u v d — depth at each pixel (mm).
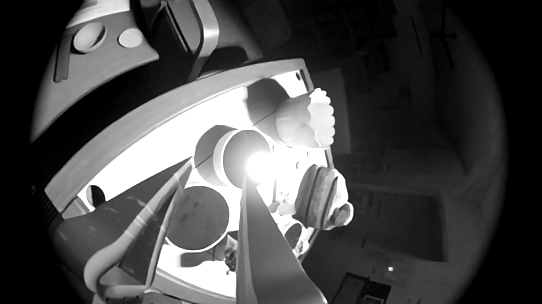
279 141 423
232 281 296
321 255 1402
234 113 306
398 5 1150
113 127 123
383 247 2246
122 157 147
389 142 2424
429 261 590
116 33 172
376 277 852
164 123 189
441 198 996
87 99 251
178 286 175
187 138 232
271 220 53
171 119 199
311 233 638
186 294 182
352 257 1197
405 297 483
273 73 368
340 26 1273
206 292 220
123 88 390
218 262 272
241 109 319
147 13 405
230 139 255
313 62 2084
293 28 521
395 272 755
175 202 61
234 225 311
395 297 551
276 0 422
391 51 2088
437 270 446
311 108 474
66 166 61
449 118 1363
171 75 665
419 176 1478
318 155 632
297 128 354
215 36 284
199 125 248
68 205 57
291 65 434
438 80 1481
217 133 278
